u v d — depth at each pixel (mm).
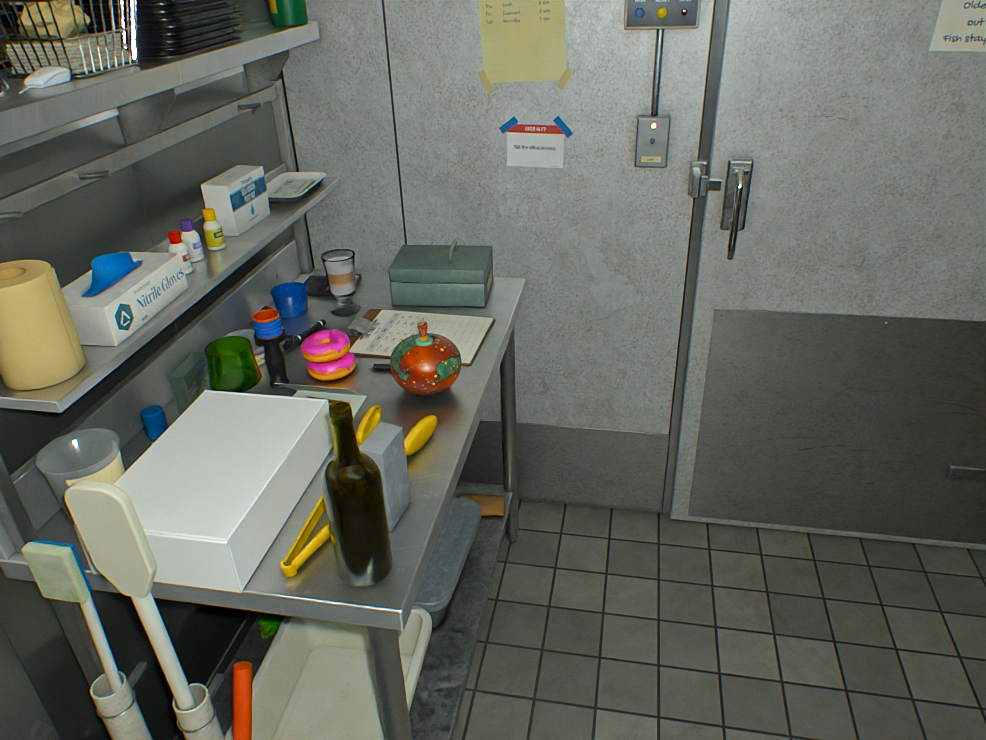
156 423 1293
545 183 2027
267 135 1999
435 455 1326
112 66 1287
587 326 2218
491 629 2120
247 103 1695
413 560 1106
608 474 2472
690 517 2444
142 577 968
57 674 1369
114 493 895
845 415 2152
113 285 1178
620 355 2246
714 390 2192
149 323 1206
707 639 2064
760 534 2409
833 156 1814
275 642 1660
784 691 1916
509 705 1910
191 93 1653
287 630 1695
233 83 1818
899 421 2129
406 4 1867
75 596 1052
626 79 1857
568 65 1867
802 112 1778
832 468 2248
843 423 2166
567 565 2322
